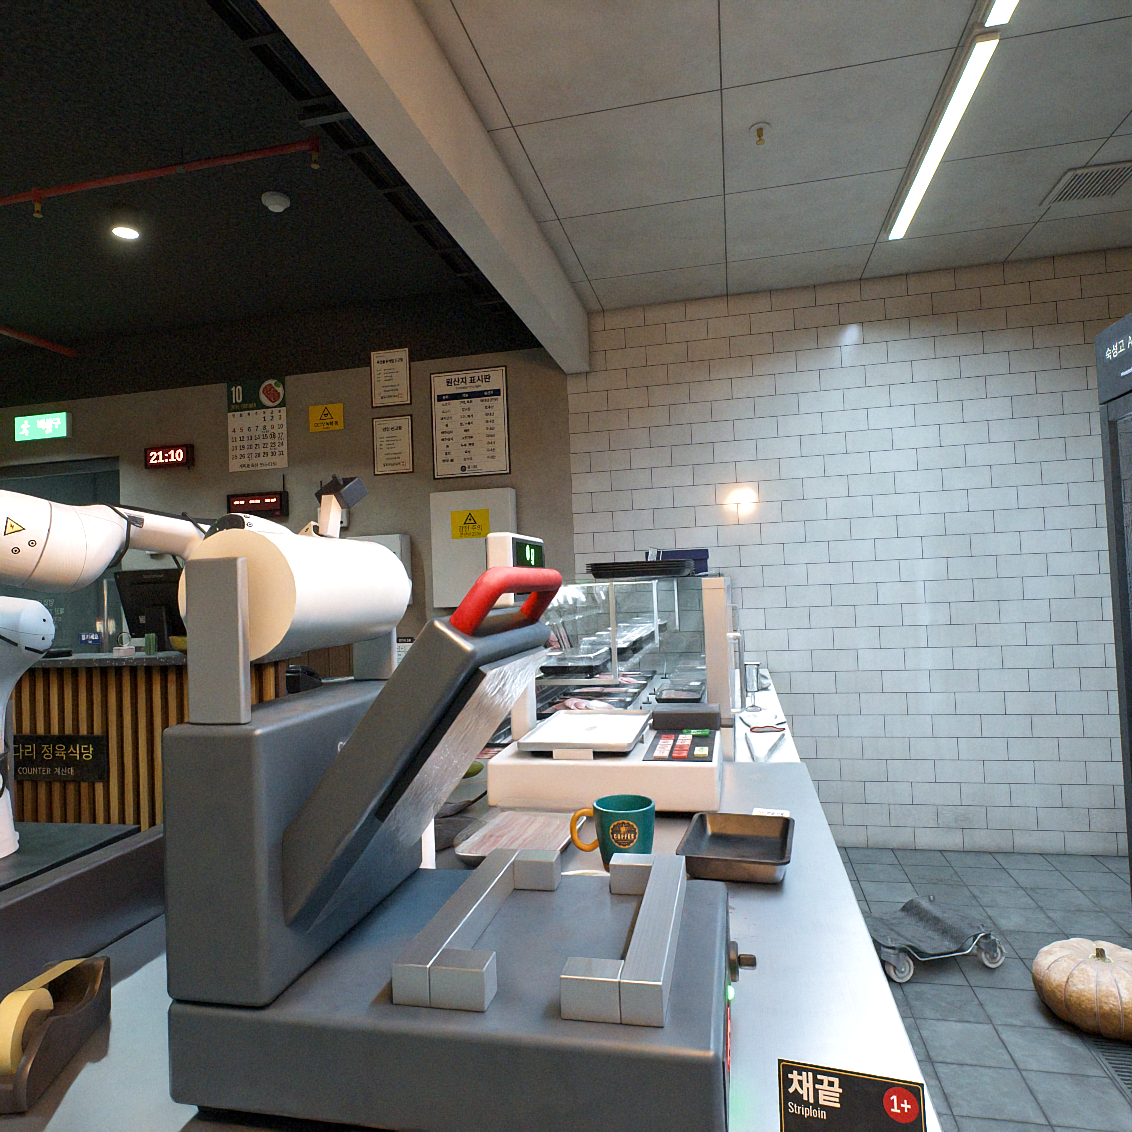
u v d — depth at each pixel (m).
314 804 0.594
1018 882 3.042
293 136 2.603
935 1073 1.910
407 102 1.697
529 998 0.575
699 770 1.269
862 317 3.550
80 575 0.944
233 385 4.275
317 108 2.246
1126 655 2.303
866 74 2.093
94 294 3.860
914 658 3.467
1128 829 2.326
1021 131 2.398
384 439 4.065
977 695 3.406
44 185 2.842
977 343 3.440
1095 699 3.303
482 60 1.974
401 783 0.606
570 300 3.415
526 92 2.109
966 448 3.440
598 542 3.801
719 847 1.129
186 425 4.340
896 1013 0.693
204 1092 0.581
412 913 0.736
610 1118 0.513
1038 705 3.351
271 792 0.589
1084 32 1.963
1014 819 3.362
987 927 2.410
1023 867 3.191
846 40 1.956
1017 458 3.393
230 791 0.582
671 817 1.294
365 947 0.669
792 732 3.576
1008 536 3.393
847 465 3.550
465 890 0.709
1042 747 3.344
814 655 3.563
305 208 3.090
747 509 3.645
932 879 3.107
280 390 4.209
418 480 4.020
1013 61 2.064
